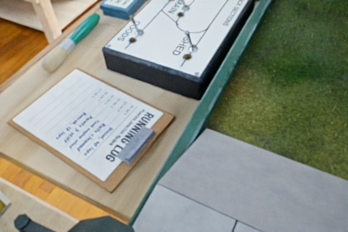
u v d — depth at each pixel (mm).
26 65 384
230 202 170
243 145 237
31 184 1158
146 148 296
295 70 294
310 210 178
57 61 369
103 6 440
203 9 396
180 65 327
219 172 196
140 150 292
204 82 323
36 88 358
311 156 232
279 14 357
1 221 256
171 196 168
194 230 155
